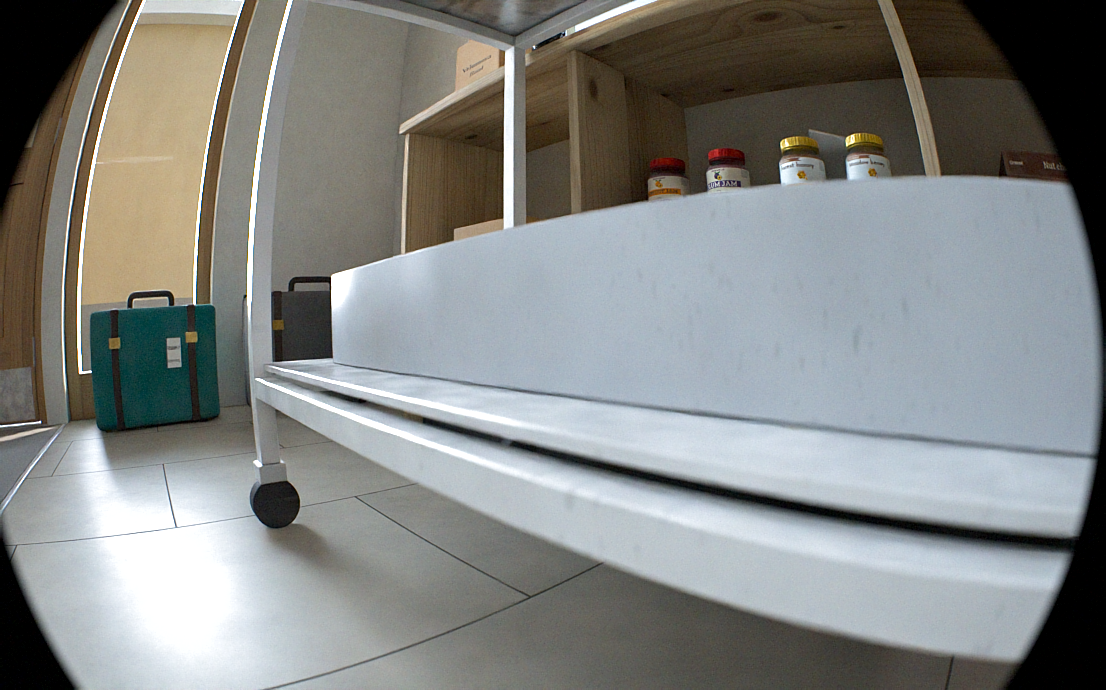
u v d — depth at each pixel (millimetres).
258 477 589
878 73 671
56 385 1079
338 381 385
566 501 187
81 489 610
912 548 106
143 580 395
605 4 657
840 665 302
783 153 645
